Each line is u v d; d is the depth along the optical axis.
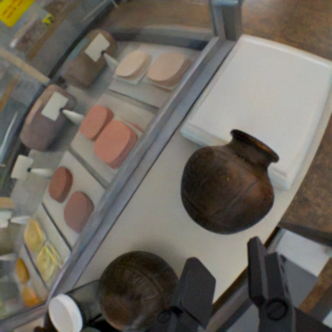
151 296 0.172
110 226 0.348
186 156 0.317
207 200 0.169
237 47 0.288
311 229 0.443
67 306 0.203
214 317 0.713
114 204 0.356
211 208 0.168
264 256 0.075
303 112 0.216
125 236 0.328
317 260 0.585
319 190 0.763
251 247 0.078
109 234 0.344
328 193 0.736
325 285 0.619
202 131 0.279
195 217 0.191
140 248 0.310
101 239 0.350
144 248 0.307
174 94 0.323
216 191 0.162
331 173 0.748
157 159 0.340
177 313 0.075
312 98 0.213
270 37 1.072
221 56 0.336
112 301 0.172
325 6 0.896
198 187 0.176
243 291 0.691
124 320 0.160
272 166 0.223
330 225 0.693
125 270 0.195
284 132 0.224
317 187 0.772
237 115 0.261
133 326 0.156
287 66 0.239
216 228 0.178
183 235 0.285
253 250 0.075
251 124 0.248
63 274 0.339
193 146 0.316
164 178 0.324
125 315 0.161
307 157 0.230
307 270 0.547
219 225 0.173
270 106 0.240
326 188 0.747
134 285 0.177
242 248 0.242
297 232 0.531
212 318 0.720
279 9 1.084
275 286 0.055
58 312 0.206
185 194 0.197
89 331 0.212
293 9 1.025
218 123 0.271
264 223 0.238
